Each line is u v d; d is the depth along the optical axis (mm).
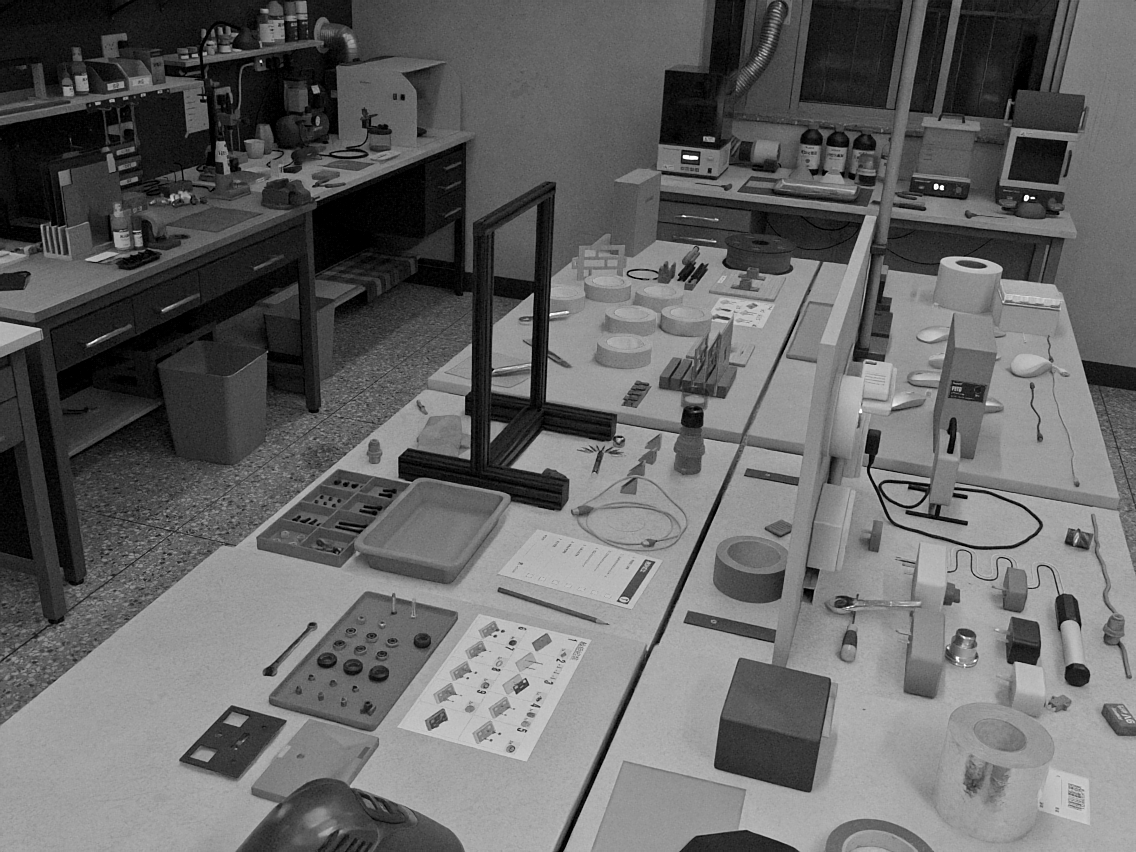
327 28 4735
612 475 1952
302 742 1243
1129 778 1269
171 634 1435
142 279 2955
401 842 1016
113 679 1347
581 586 1619
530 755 1258
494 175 5077
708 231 4268
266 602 1511
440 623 1480
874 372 1671
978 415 1998
